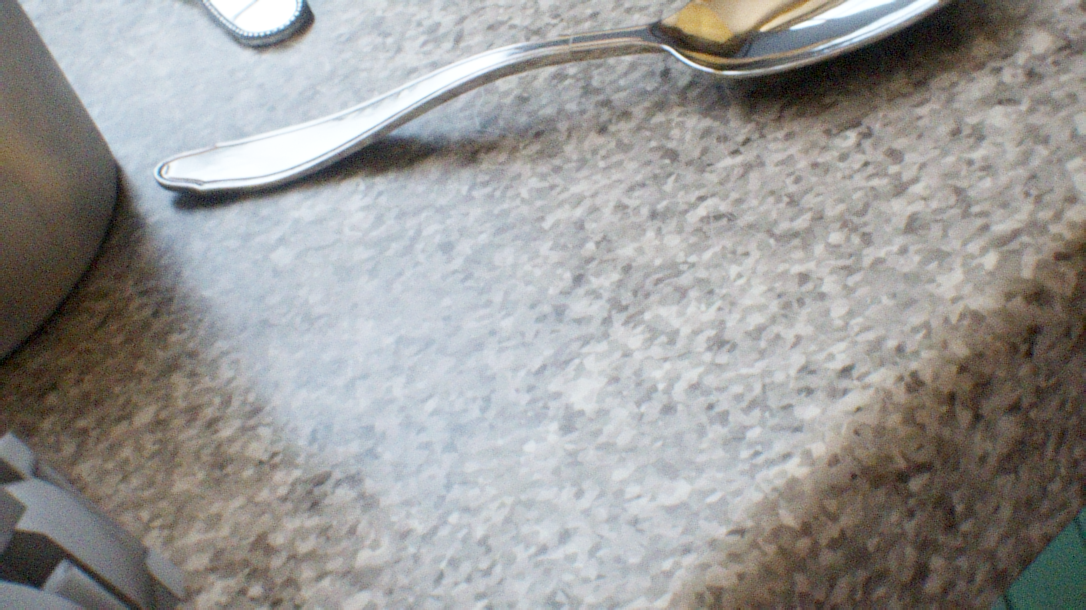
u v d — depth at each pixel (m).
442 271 0.397
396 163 0.423
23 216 0.418
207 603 0.361
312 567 0.358
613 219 0.391
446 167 0.417
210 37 0.475
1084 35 0.382
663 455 0.349
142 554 0.168
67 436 0.401
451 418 0.371
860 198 0.373
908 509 0.340
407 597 0.347
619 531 0.341
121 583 0.144
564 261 0.388
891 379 0.344
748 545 0.332
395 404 0.377
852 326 0.354
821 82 0.397
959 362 0.344
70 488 0.169
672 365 0.361
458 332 0.384
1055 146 0.366
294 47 0.461
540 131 0.415
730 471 0.342
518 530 0.348
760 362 0.355
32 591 0.111
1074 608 0.573
